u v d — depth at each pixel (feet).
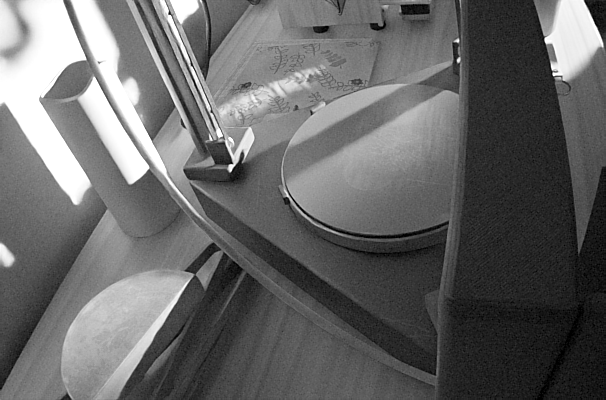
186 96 1.408
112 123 1.478
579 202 1.301
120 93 1.497
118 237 1.806
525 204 0.258
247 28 2.709
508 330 0.230
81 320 1.229
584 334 0.212
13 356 1.578
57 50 1.730
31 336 1.584
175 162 2.021
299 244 1.273
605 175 0.285
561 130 0.290
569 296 0.211
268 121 1.678
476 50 0.373
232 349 1.345
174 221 1.778
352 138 1.409
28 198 1.655
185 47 1.248
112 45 2.002
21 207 1.627
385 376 1.156
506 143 0.294
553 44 1.864
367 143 1.376
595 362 0.226
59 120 1.426
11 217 1.587
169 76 1.379
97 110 1.428
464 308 0.232
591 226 0.323
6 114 1.546
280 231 1.323
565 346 0.235
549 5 1.773
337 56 2.206
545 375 0.255
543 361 0.241
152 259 1.678
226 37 2.702
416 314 1.034
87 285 1.678
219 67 2.475
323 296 1.262
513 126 0.303
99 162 1.530
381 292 1.102
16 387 1.436
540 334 0.223
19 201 1.618
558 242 0.234
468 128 0.315
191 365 1.217
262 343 1.332
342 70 2.113
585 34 1.851
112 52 2.006
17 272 1.612
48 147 1.731
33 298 1.677
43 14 1.646
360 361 1.208
